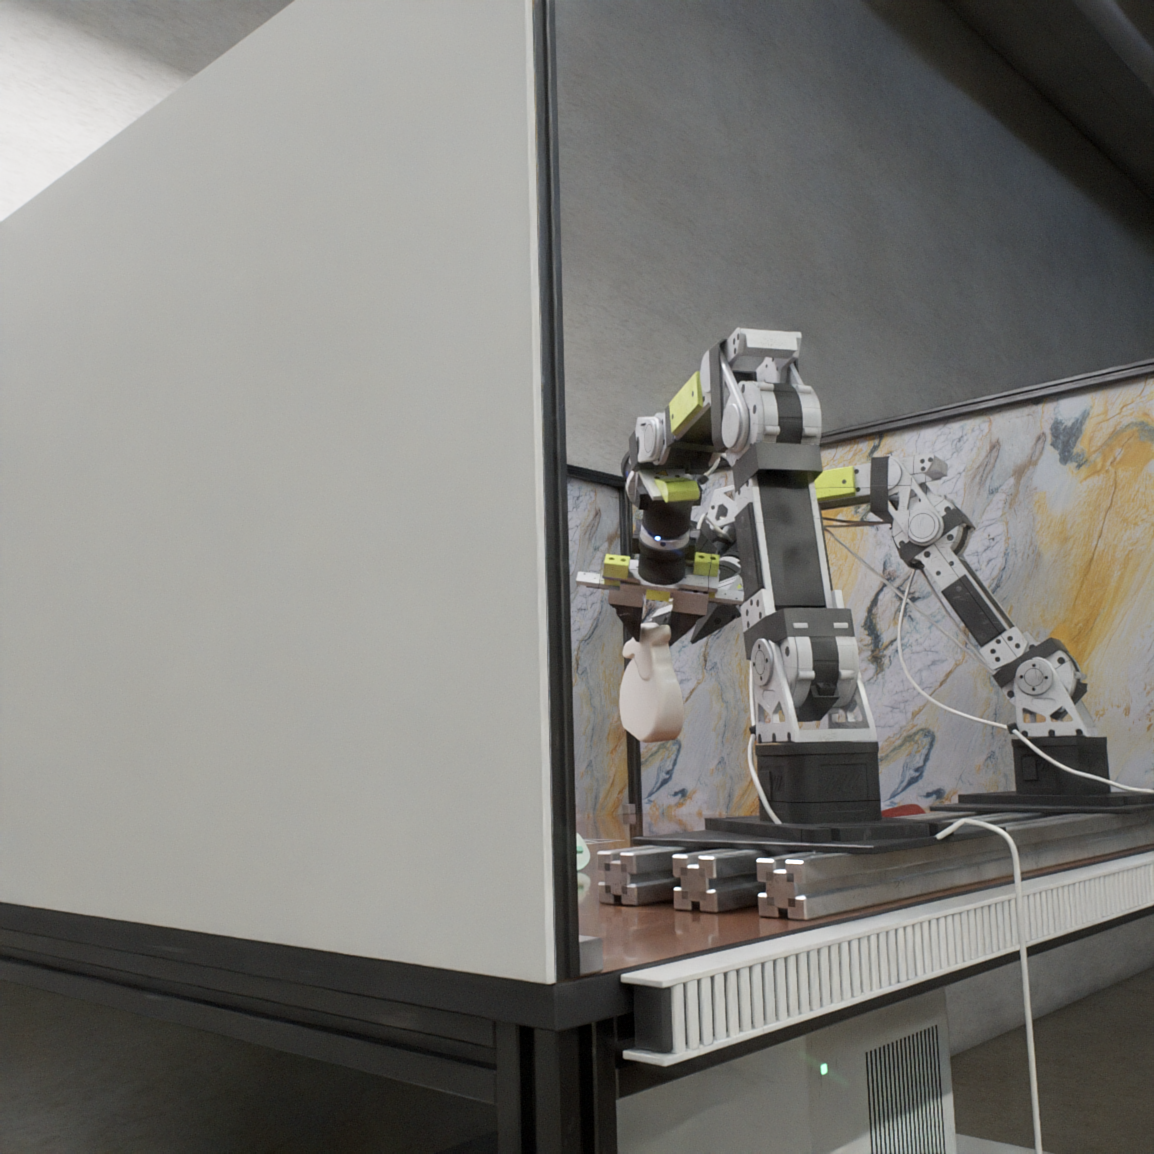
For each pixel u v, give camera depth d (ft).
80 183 3.615
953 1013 10.784
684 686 7.587
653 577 4.729
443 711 2.300
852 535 6.872
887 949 2.717
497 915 2.153
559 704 2.179
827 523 6.990
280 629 2.694
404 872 2.335
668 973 2.187
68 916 3.295
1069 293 15.218
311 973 2.538
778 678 3.368
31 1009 4.993
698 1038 2.180
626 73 8.826
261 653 2.736
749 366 9.576
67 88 5.592
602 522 7.867
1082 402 6.055
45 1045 5.017
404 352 2.479
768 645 3.424
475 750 2.230
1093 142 16.699
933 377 12.025
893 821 3.243
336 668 2.540
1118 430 5.923
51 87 5.535
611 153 8.580
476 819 2.212
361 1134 6.094
